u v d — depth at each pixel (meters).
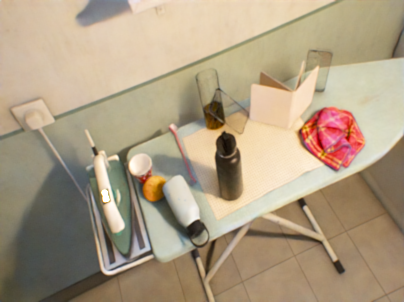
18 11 0.901
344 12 1.318
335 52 1.441
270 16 1.196
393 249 1.886
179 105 1.296
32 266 1.602
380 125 1.180
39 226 1.445
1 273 1.551
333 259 1.860
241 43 1.221
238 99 1.398
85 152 1.275
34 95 1.059
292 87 1.299
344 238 1.934
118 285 1.925
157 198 1.106
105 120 1.213
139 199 1.134
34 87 1.043
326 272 1.856
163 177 1.163
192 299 1.850
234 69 1.286
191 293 1.865
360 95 1.249
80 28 0.979
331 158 1.118
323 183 1.101
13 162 1.190
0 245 1.432
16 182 1.250
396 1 1.389
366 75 1.289
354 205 2.021
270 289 1.838
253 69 1.323
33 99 1.066
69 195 1.391
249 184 1.118
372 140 1.156
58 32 0.965
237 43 1.214
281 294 1.822
